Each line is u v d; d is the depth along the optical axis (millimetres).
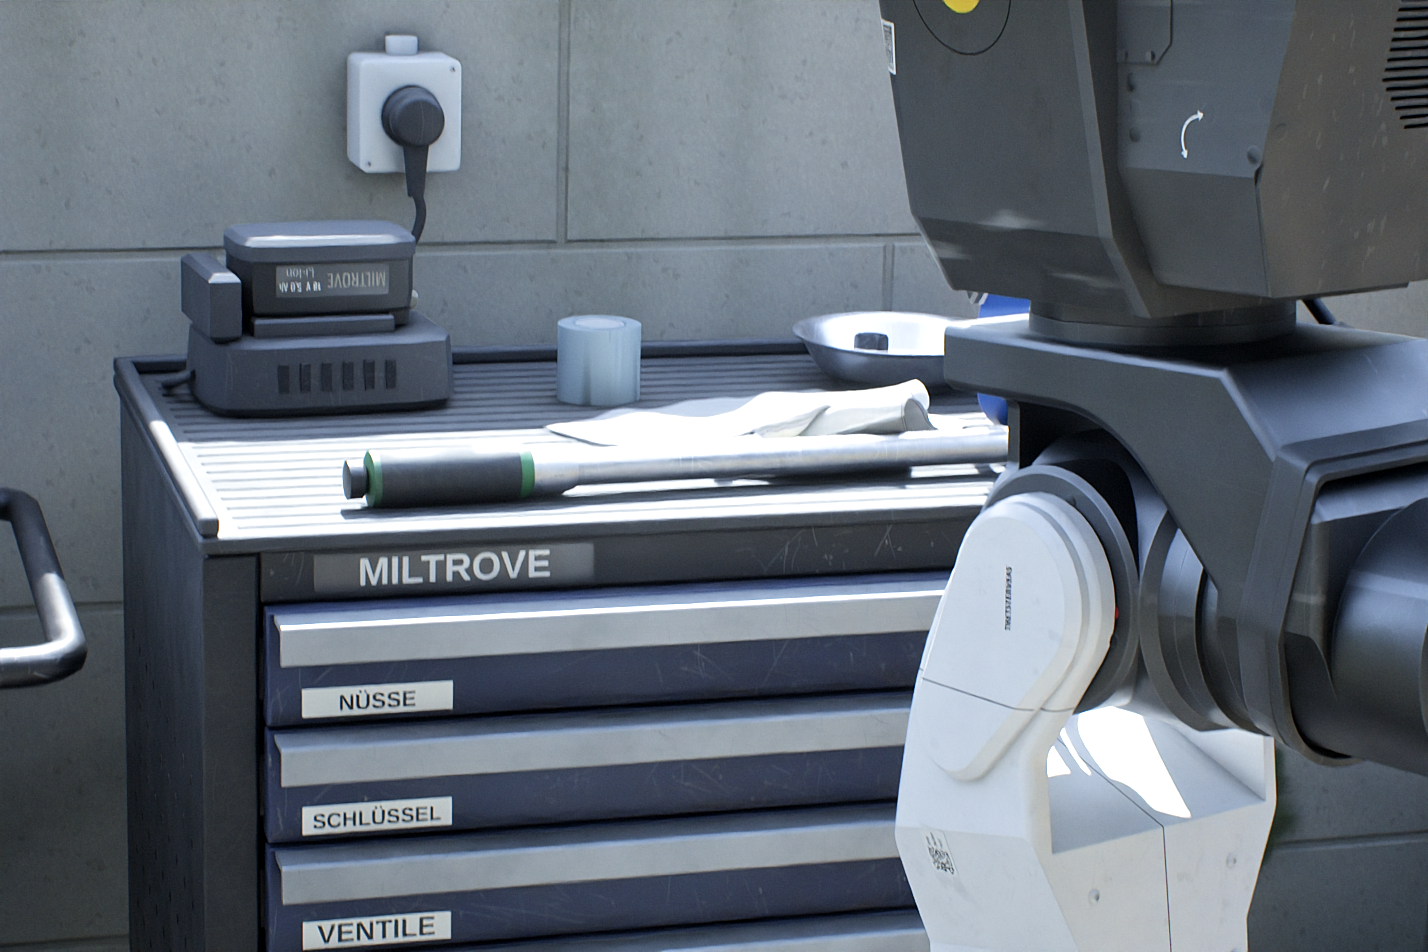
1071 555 1326
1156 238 1262
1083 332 1342
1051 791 1432
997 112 1293
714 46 2232
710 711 1790
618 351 2045
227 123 2148
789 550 1804
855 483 1864
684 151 2244
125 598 2137
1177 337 1327
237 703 1728
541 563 1763
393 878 1740
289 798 1739
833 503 1814
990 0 1276
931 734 1408
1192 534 1293
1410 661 1215
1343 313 2424
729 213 2265
